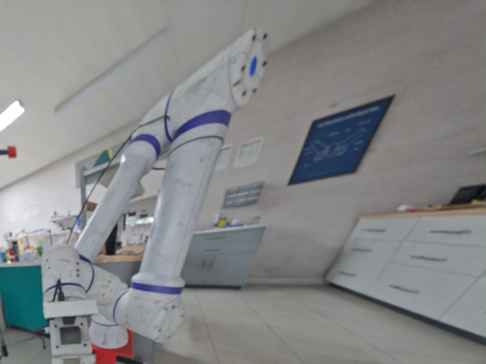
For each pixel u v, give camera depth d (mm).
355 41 1580
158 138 485
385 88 1583
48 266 368
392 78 1552
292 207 2117
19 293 1819
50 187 3843
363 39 1558
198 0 1310
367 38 1548
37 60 1575
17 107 1996
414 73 1497
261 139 2060
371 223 1766
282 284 2399
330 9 1495
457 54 1390
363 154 1744
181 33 1519
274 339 1389
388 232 1615
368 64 1585
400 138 1626
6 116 2110
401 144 1633
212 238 2348
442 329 1250
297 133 1914
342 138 1778
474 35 1339
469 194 1483
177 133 439
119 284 443
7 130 2446
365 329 1359
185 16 1399
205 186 433
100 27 1393
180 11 1362
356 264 1837
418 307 1345
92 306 264
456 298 1180
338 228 1992
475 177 1514
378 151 1705
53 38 1423
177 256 487
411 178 1665
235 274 2353
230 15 1436
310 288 2171
